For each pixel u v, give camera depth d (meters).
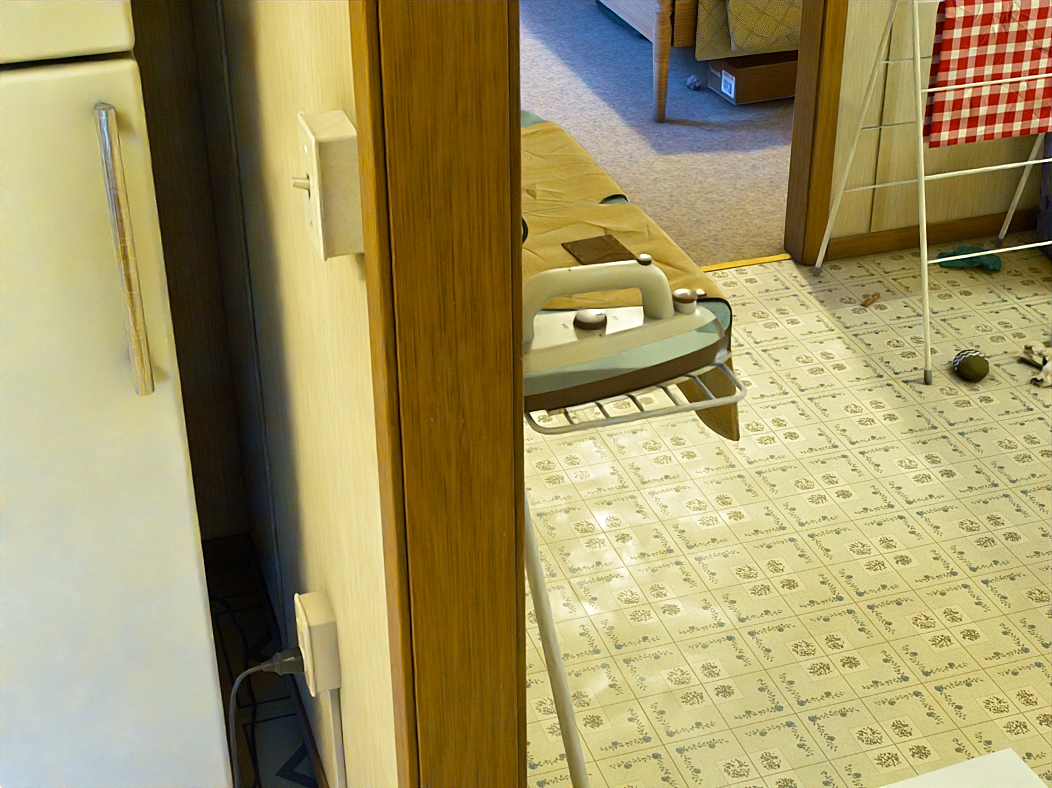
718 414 2.010
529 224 2.109
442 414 1.400
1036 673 2.684
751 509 3.106
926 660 2.715
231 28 2.042
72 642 2.048
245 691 2.658
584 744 2.544
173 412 1.938
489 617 1.525
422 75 1.247
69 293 1.825
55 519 1.957
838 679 2.674
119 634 2.064
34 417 1.884
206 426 2.817
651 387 1.751
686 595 2.874
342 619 1.952
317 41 1.481
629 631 2.787
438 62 1.246
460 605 1.507
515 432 1.439
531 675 2.688
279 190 1.870
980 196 4.117
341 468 1.763
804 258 4.028
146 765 2.178
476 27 1.242
